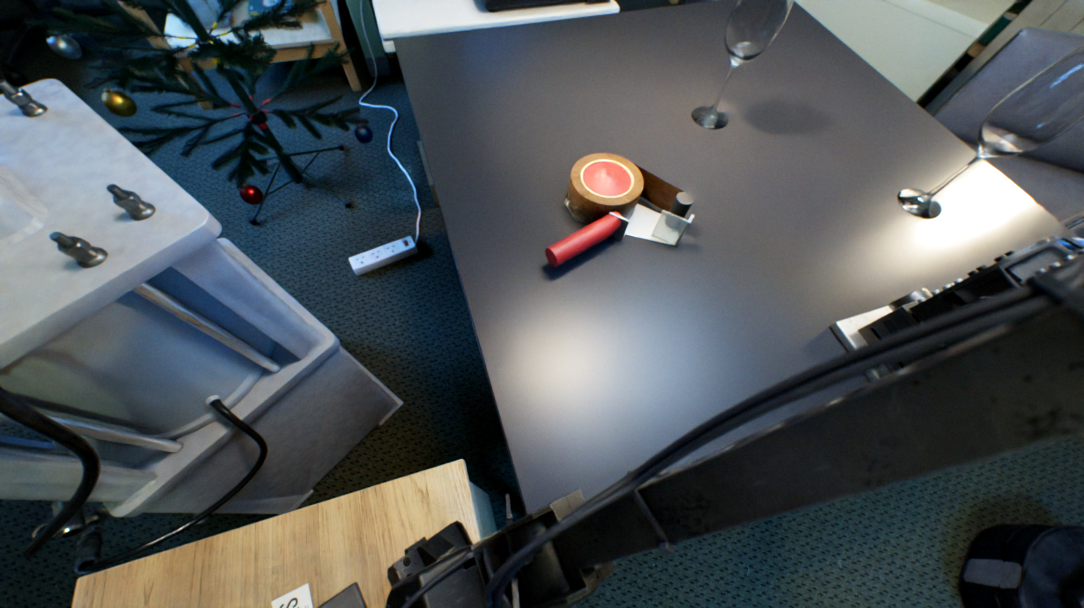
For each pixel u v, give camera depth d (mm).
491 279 535
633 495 217
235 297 572
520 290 529
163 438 671
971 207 645
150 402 594
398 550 458
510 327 502
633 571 1048
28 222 444
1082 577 952
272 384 739
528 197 609
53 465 511
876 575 1073
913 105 770
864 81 801
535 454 430
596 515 245
